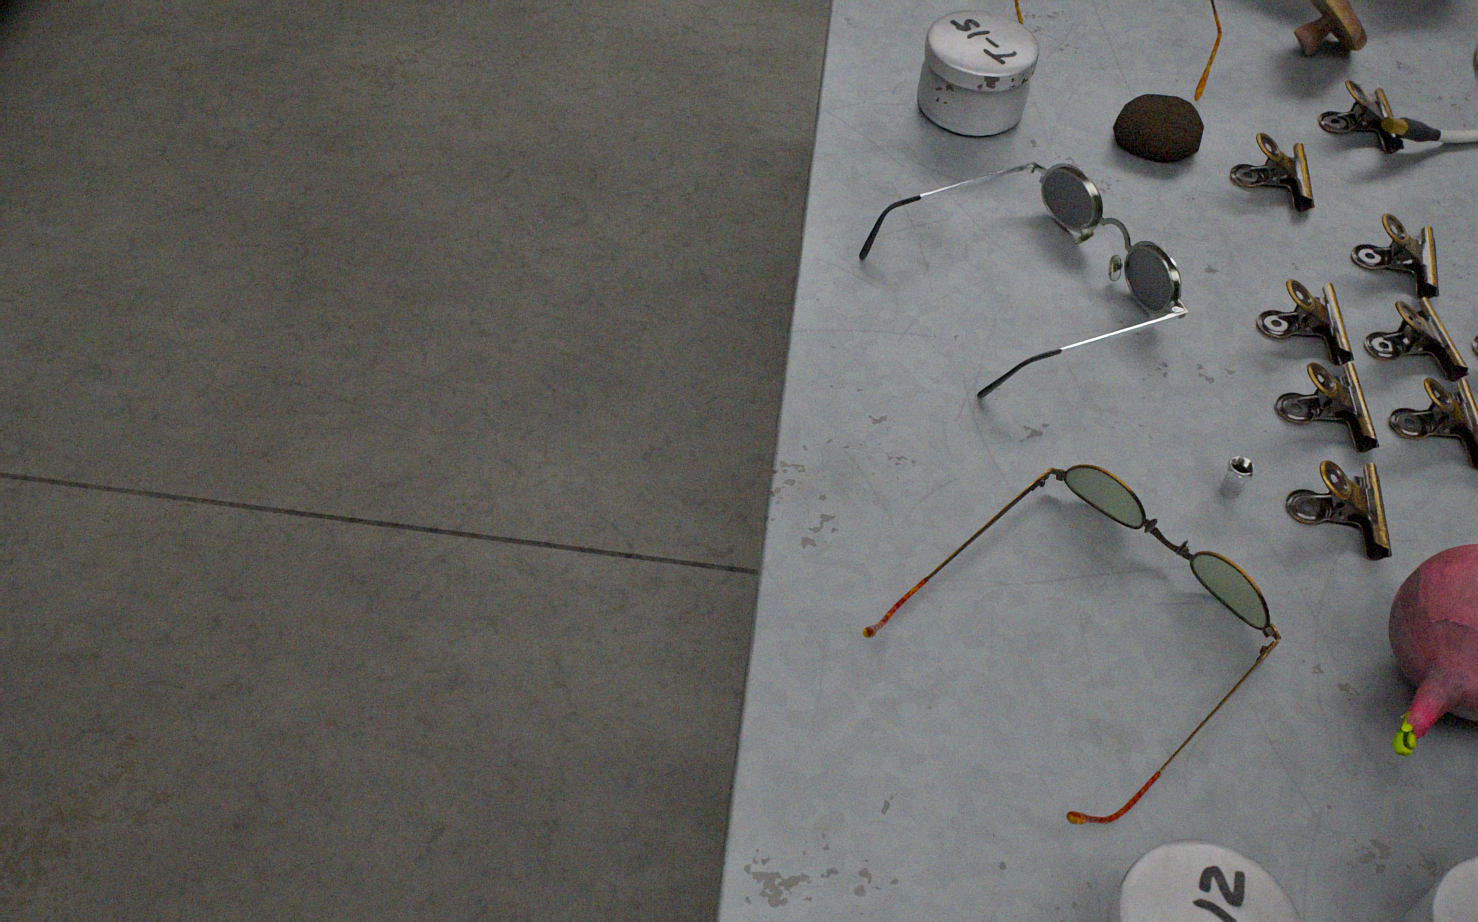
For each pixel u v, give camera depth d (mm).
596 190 2112
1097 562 646
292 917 1399
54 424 1774
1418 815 575
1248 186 821
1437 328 741
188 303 1919
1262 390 721
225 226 2018
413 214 2056
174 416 1793
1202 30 923
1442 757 592
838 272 758
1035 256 775
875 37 897
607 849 1462
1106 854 556
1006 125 835
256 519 1700
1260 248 790
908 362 719
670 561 1695
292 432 1787
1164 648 619
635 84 2281
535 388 1857
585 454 1791
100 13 2323
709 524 1733
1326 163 842
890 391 705
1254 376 727
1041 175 788
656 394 1862
